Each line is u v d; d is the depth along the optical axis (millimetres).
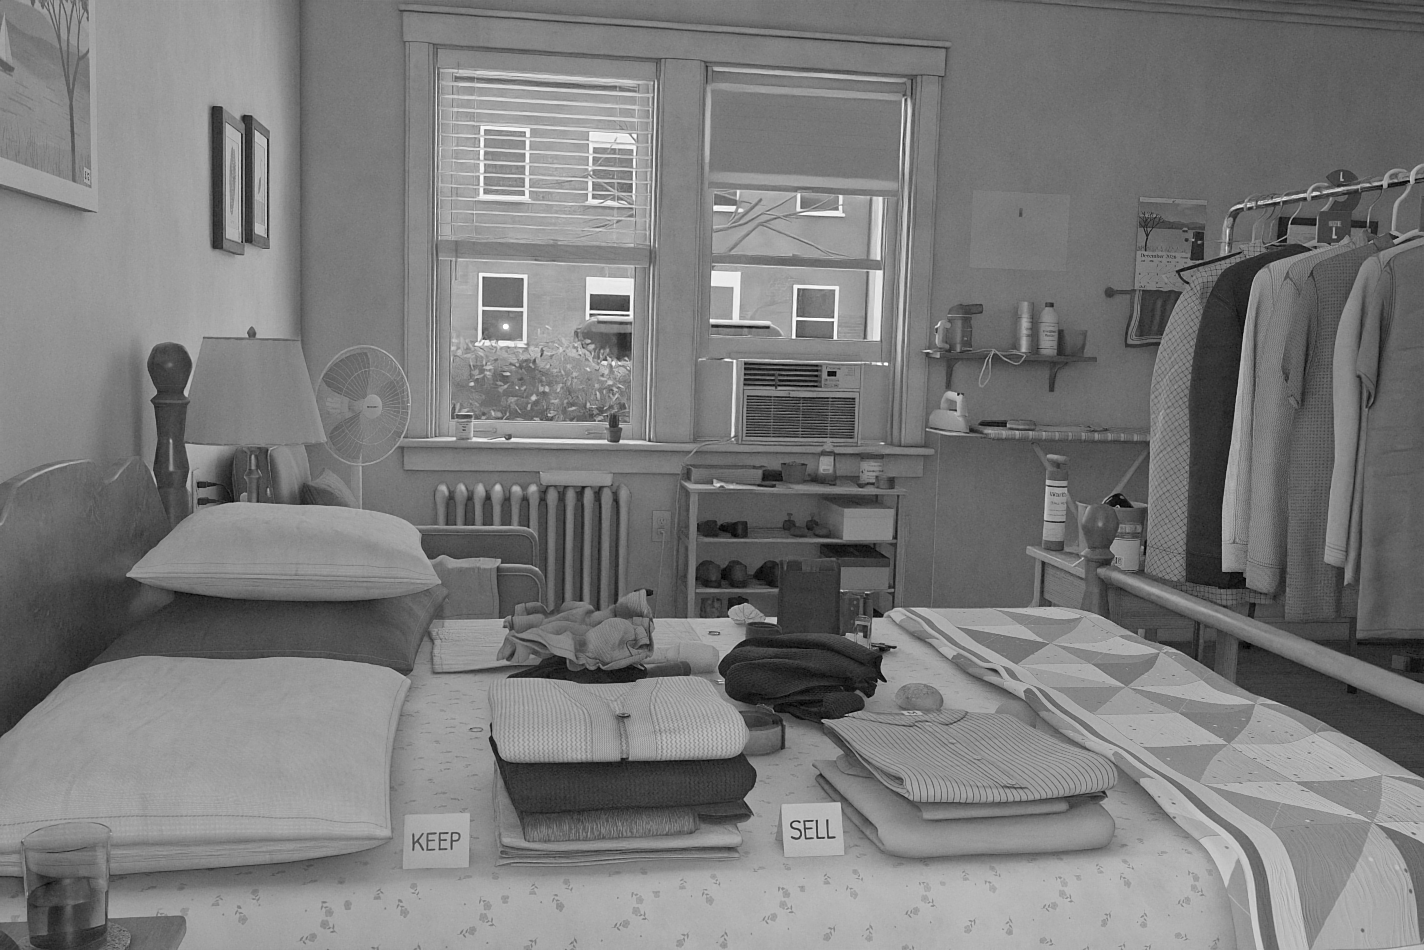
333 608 2070
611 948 1362
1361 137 5141
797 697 1989
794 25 4741
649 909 1381
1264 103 5061
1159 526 2740
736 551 4923
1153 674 2263
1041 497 5094
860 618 2391
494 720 1417
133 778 1326
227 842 1316
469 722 1936
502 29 4559
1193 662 2273
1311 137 5108
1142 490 5158
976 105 4881
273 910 1323
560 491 4659
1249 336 2439
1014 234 4959
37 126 1902
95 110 2169
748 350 4932
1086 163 4974
